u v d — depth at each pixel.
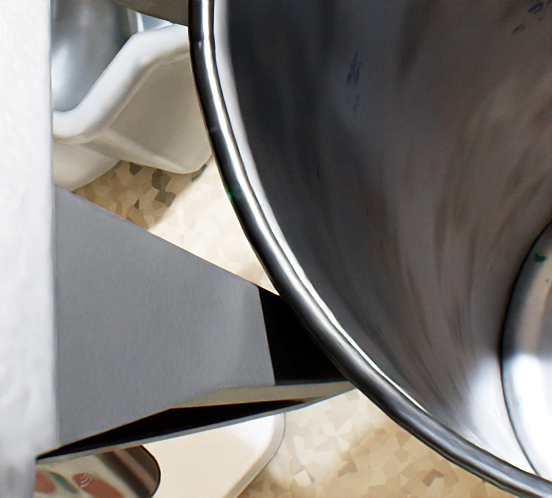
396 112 0.168
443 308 0.199
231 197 0.098
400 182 0.173
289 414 0.288
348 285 0.123
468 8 0.179
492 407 0.231
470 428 0.152
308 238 0.113
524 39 0.200
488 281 0.247
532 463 0.255
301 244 0.107
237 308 0.089
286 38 0.127
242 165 0.100
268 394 0.095
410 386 0.111
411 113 0.175
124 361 0.071
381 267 0.152
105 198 0.335
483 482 0.260
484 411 0.209
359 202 0.149
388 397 0.085
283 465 0.283
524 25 0.196
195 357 0.080
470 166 0.211
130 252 0.077
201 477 0.279
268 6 0.122
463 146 0.203
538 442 0.255
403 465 0.270
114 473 0.289
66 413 0.064
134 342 0.073
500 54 0.197
